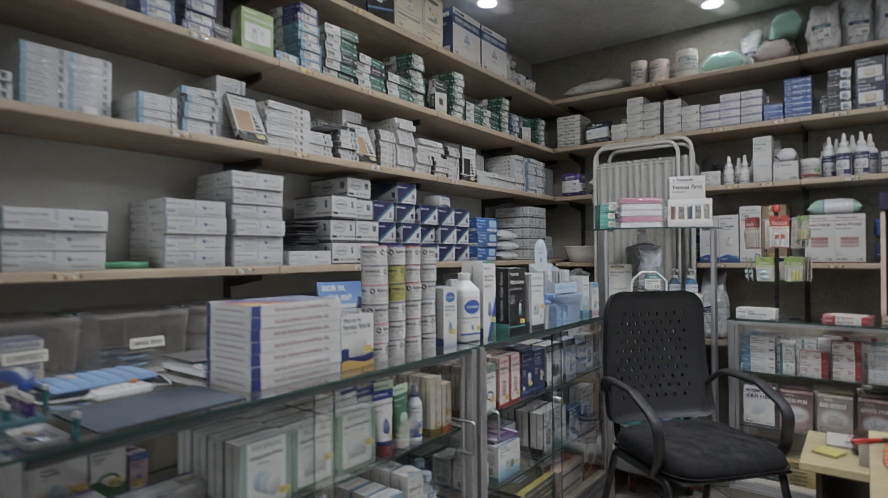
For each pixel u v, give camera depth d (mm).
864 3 2868
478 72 3076
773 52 3013
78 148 1785
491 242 3140
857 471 1794
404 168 2582
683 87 3396
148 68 1964
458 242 2933
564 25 3518
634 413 2322
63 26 1642
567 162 4068
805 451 1975
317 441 1328
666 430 2161
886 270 2410
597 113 3934
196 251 1780
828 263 2842
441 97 2802
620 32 3635
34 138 1691
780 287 3260
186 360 1338
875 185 2980
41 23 1620
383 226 2487
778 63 2978
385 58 2696
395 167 2539
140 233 1793
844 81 2839
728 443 2009
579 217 4010
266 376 1195
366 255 1489
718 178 3172
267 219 1983
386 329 1500
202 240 1795
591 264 3595
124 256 1892
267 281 2344
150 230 1752
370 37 2571
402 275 1566
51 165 1725
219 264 1841
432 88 2767
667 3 3217
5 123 1497
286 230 2271
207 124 1801
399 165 2554
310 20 2132
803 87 2932
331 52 2203
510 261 3285
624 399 2320
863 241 2779
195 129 1755
